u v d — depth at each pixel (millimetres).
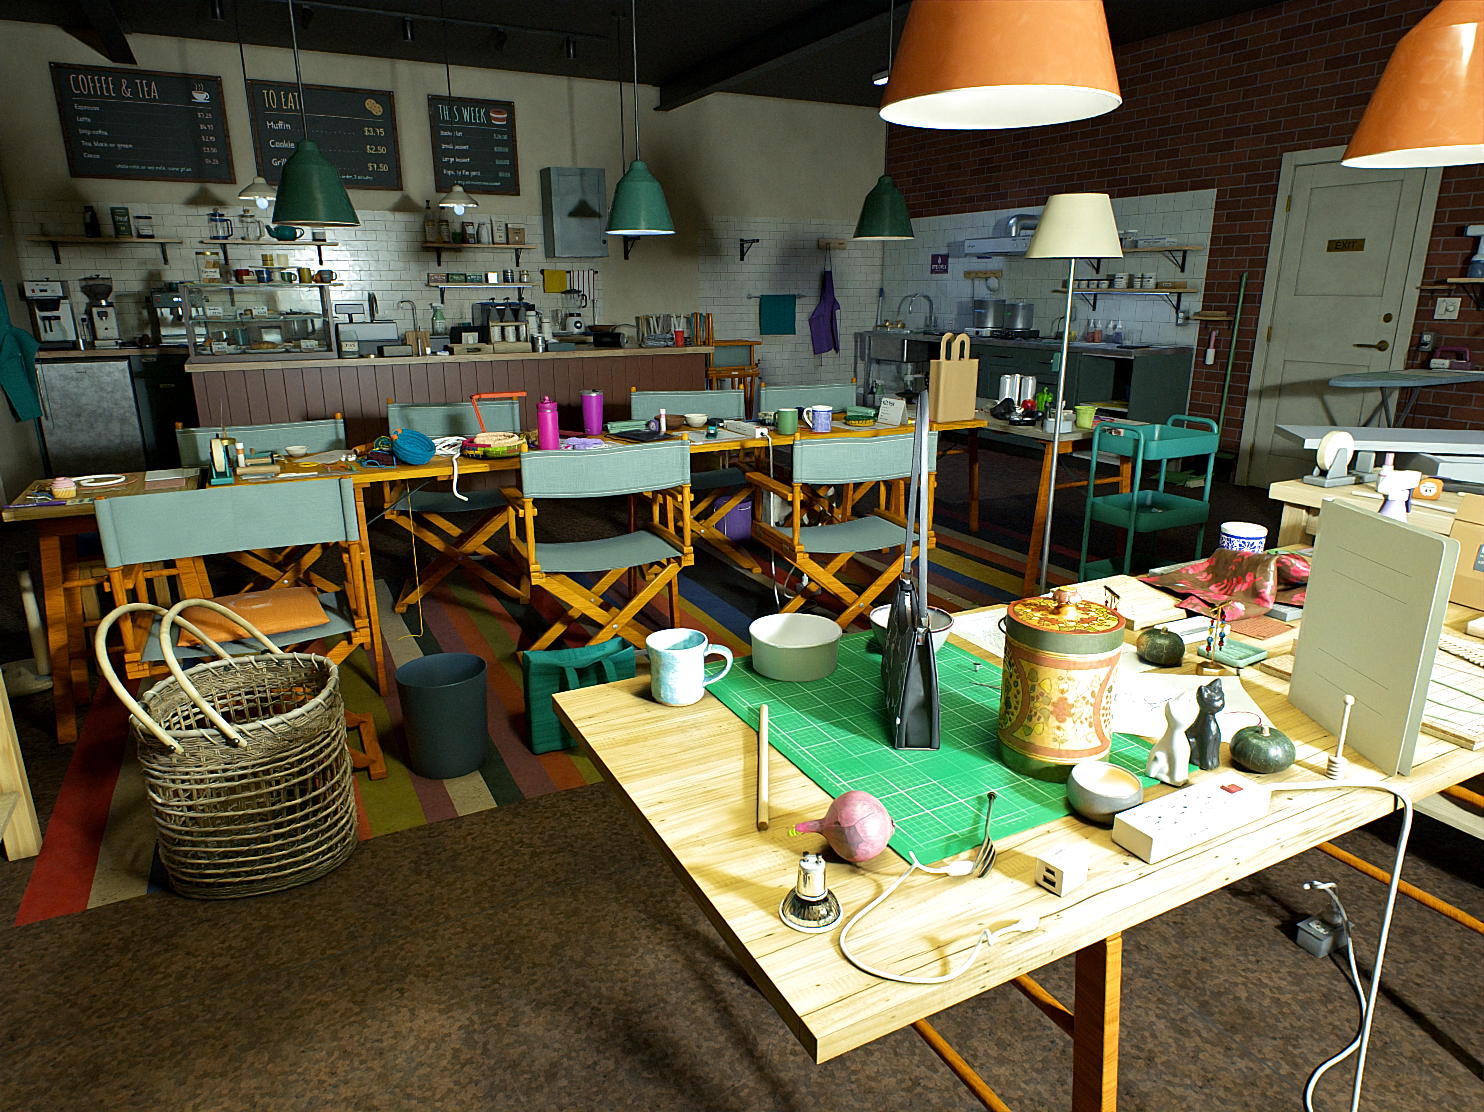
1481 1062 1663
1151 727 1301
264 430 3500
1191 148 6418
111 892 2135
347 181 7208
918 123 1179
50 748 2800
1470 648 1519
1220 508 5764
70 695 2804
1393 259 5393
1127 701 1382
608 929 2010
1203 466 6643
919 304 9203
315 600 2633
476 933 1998
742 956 883
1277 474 6181
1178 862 999
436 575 3996
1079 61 956
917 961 853
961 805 1103
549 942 1971
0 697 2160
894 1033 1730
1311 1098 1590
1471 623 1635
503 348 5893
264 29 6327
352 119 7122
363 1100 1590
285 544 2398
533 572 2986
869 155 9260
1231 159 6175
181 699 2246
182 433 3368
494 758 2736
